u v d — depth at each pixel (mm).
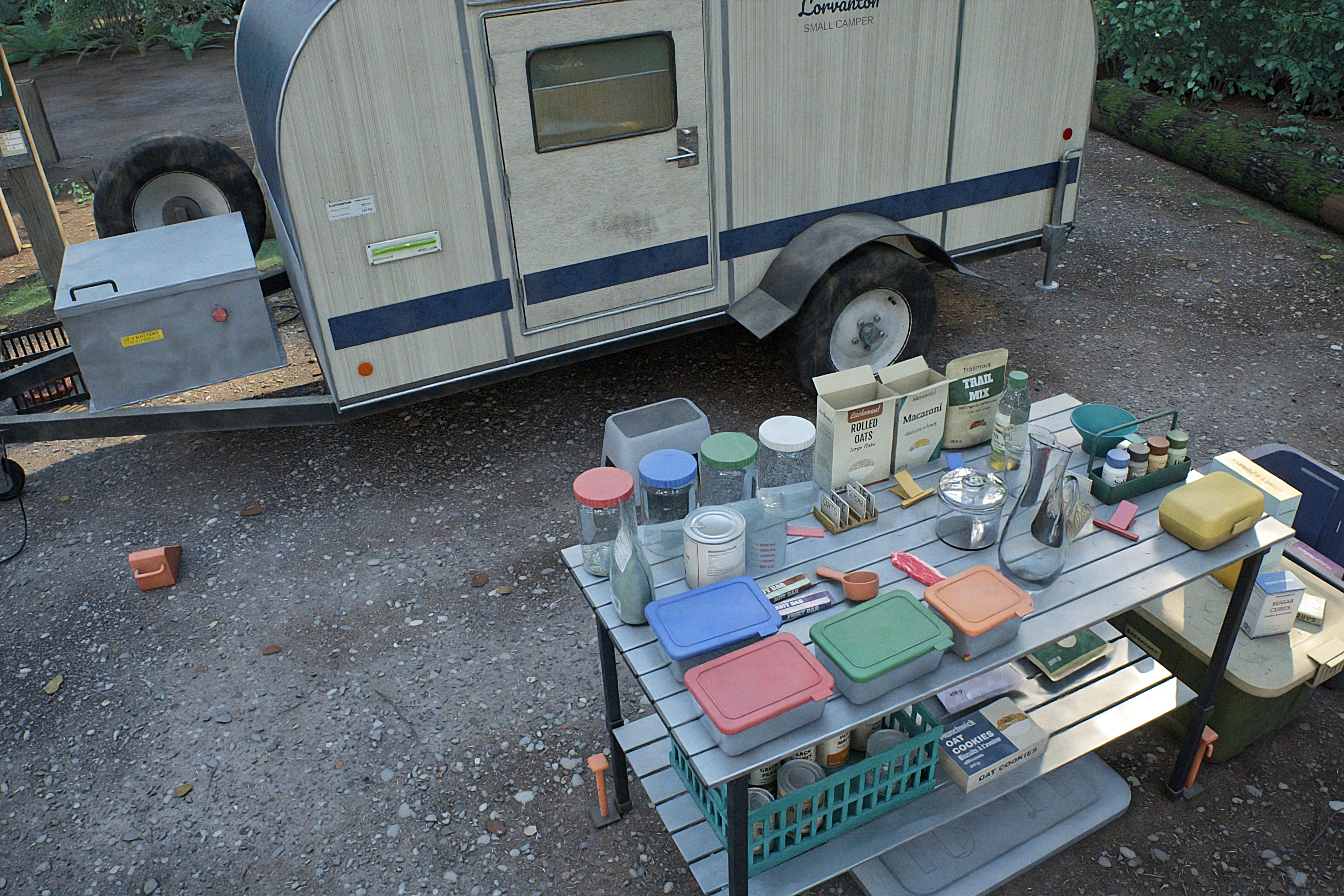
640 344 3444
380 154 2705
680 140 3060
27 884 2081
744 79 3063
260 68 2972
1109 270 4660
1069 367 3872
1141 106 6254
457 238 2909
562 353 3229
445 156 2783
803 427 1845
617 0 2811
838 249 3257
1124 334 4096
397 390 3049
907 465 2005
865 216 3436
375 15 2536
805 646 1599
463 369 3112
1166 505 1785
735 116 3109
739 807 1457
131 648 2715
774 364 3989
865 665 1455
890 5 3158
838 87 3217
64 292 3007
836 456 1900
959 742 1914
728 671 1456
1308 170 5115
